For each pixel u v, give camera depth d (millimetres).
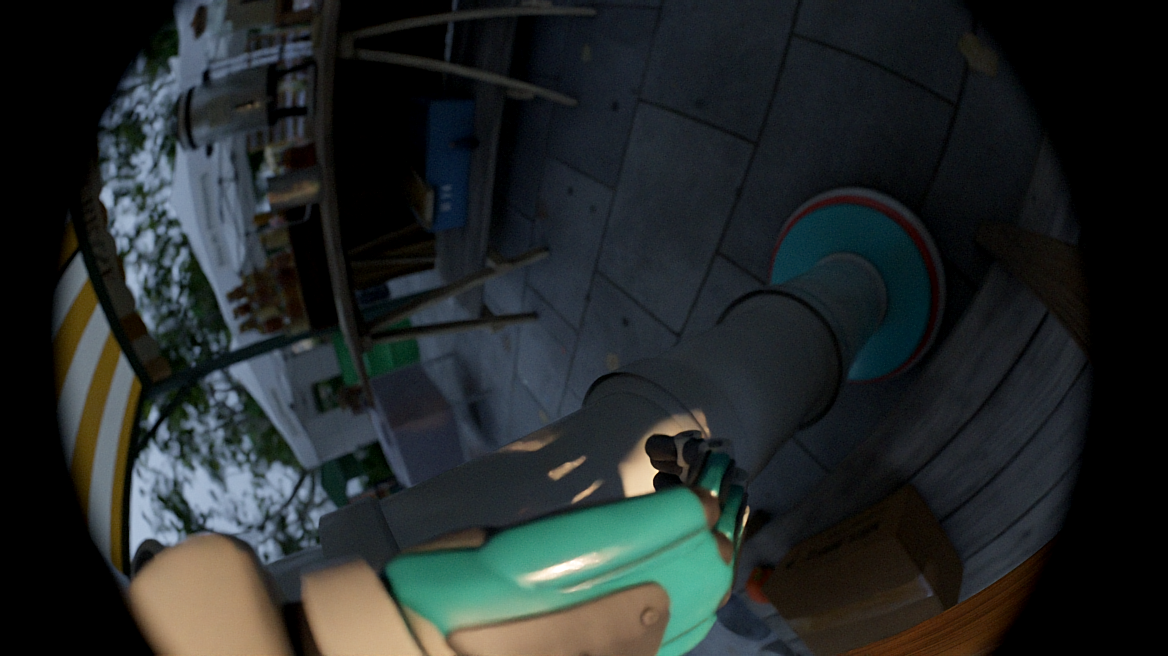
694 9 706
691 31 746
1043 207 179
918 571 320
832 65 533
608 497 180
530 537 58
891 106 474
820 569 469
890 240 485
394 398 2362
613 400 241
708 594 63
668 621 57
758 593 671
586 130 1164
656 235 1091
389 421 2161
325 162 740
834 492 563
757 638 878
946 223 470
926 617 295
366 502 160
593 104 1100
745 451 218
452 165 1253
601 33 958
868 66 471
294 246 1276
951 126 385
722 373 249
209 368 1340
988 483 308
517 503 166
